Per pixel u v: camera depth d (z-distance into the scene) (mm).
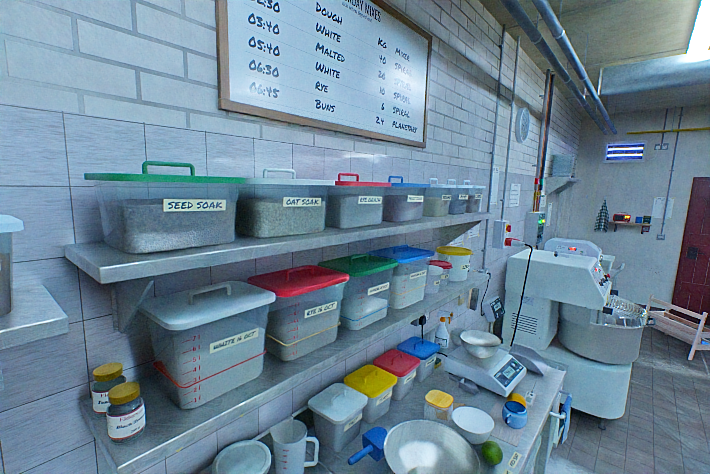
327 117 1253
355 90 1349
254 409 1173
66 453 780
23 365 706
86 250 677
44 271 714
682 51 2808
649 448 2463
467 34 2054
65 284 743
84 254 642
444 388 1636
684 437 2582
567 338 2778
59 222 723
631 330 2520
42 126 686
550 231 4591
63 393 763
